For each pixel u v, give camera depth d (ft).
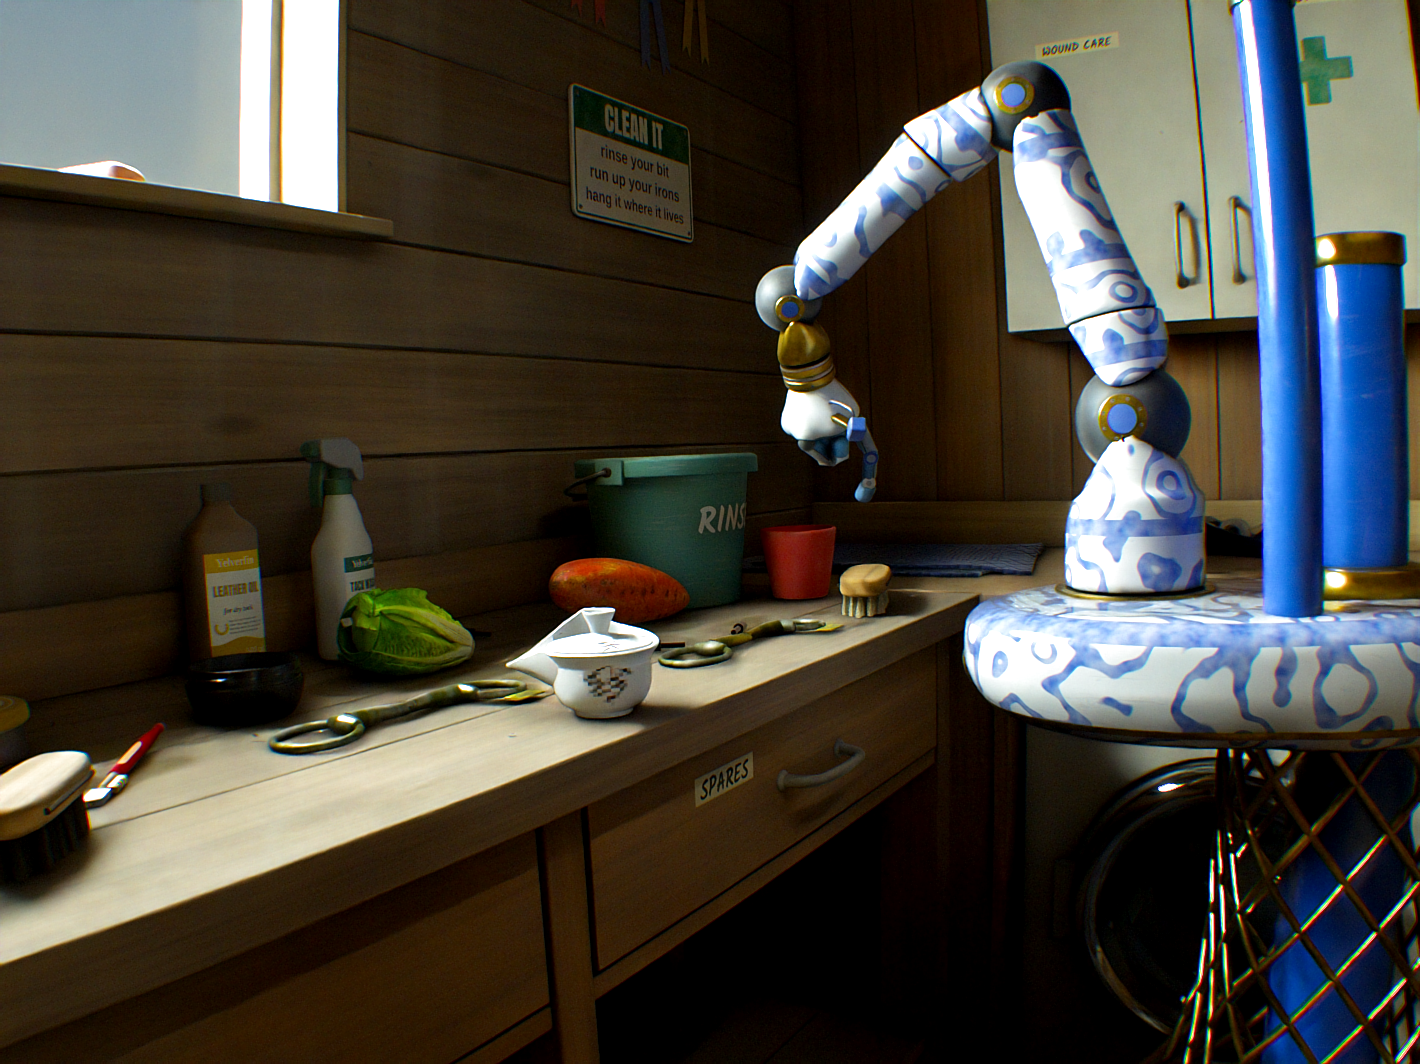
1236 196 5.319
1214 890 3.523
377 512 4.402
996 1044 5.046
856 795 4.004
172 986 1.681
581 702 2.750
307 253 4.064
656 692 3.093
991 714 4.986
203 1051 1.722
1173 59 5.417
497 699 3.063
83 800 1.899
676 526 4.637
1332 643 2.600
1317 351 2.673
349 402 4.267
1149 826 4.581
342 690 3.230
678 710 2.863
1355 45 4.889
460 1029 2.270
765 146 7.121
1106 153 5.682
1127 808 4.624
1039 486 6.832
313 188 4.259
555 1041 2.578
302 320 4.057
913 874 4.844
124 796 2.142
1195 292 5.503
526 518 5.184
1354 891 2.870
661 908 2.933
